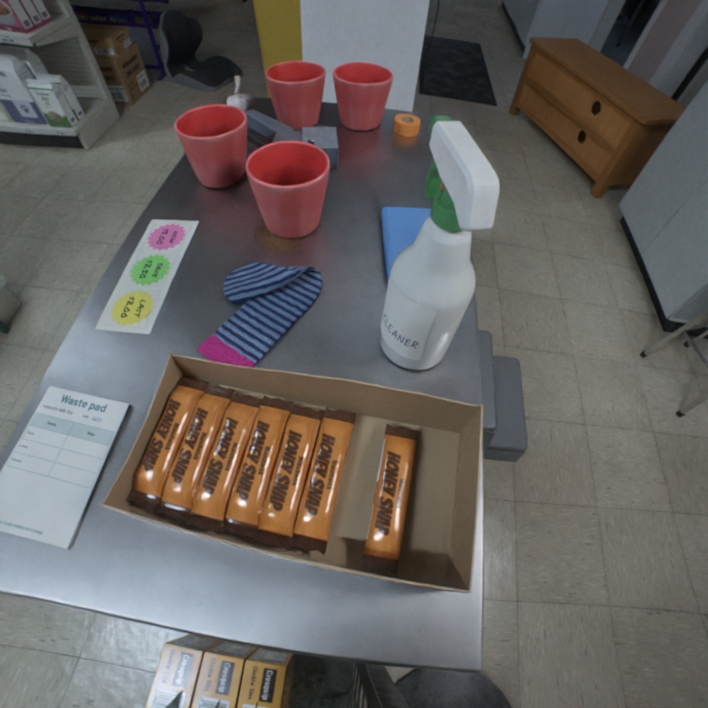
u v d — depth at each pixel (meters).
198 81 2.507
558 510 1.177
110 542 0.318
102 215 1.796
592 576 1.071
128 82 2.334
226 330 0.440
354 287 0.488
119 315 0.447
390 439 0.367
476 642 0.294
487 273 1.705
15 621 0.926
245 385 0.395
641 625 1.001
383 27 1.369
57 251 1.655
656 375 1.473
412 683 0.895
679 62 2.078
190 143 0.503
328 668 0.611
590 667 0.945
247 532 0.320
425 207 0.581
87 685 0.868
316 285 0.482
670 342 1.570
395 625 0.300
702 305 1.415
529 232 1.880
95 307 0.452
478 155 0.250
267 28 1.978
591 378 1.447
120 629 0.936
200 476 0.338
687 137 1.463
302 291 0.476
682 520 1.166
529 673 0.935
